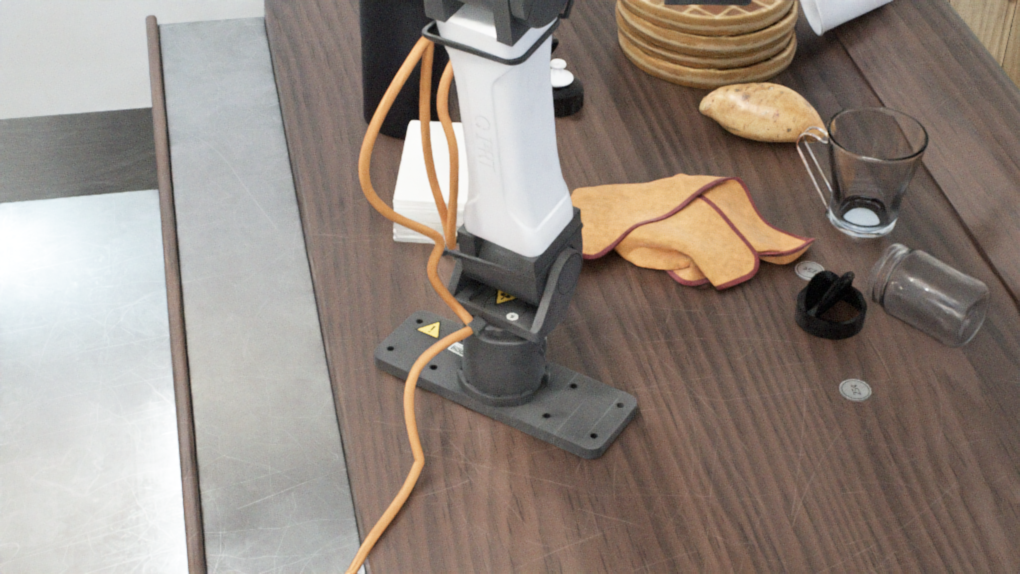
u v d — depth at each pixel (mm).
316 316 1450
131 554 1455
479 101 1149
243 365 1399
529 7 1064
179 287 1459
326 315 1407
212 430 1338
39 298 1718
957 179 1562
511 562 1201
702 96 1683
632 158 1596
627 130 1632
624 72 1714
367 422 1308
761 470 1279
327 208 1522
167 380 1627
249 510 1272
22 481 1519
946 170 1576
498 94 1137
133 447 1556
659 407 1330
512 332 1277
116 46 3059
